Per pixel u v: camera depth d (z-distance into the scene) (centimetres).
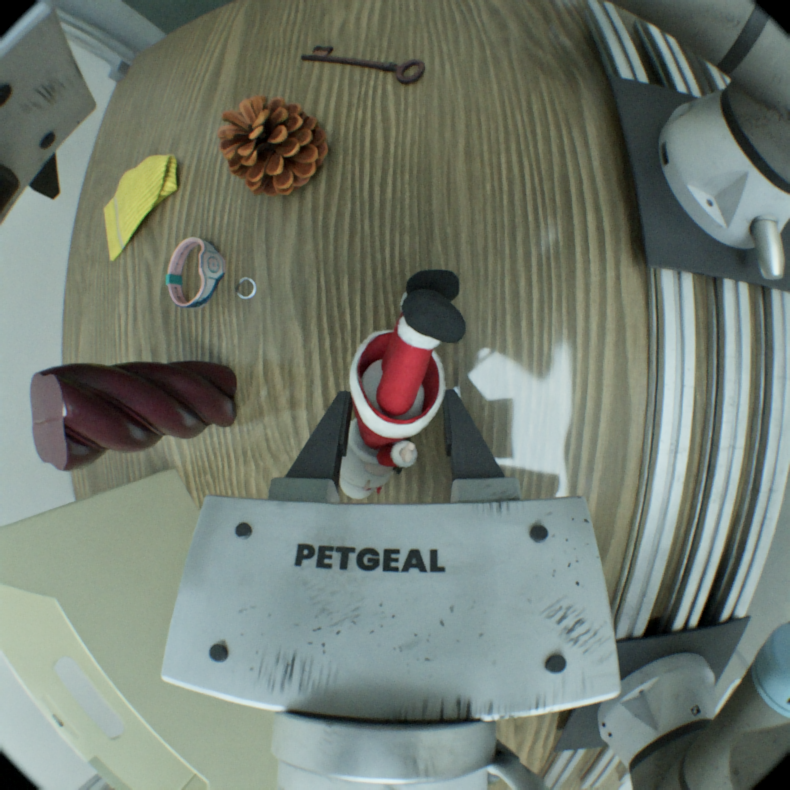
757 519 21.9
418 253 29.7
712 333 24.0
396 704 8.0
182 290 35.0
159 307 35.9
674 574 26.8
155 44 35.1
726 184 16.4
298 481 14.8
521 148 27.0
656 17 9.1
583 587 10.0
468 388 29.8
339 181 30.6
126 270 36.9
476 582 10.5
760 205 14.9
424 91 28.2
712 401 24.3
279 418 33.5
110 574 23.1
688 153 17.6
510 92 26.5
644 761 15.5
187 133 33.9
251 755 21.7
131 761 16.9
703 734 11.7
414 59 27.2
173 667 8.4
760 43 5.1
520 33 25.2
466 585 10.5
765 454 21.7
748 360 21.5
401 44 28.0
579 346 27.6
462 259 29.0
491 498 13.8
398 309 30.5
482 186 28.1
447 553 11.3
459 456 15.5
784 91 6.3
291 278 32.2
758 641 34.3
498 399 29.4
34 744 17.6
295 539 11.8
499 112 27.0
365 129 29.7
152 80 35.2
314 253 31.6
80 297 39.5
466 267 29.0
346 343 31.6
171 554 30.3
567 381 28.1
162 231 35.3
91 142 37.8
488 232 28.4
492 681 8.3
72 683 32.3
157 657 22.1
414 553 11.3
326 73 29.9
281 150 25.9
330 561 11.2
